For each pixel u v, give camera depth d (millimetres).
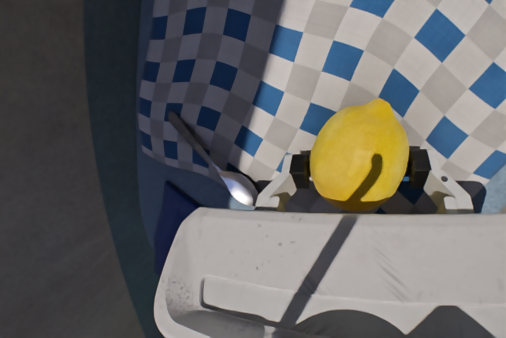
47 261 301
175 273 111
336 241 98
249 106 195
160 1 185
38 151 233
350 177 118
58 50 204
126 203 442
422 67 126
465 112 124
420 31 118
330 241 99
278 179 142
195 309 99
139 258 582
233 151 222
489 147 124
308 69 160
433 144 142
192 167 257
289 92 174
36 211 257
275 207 129
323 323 82
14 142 200
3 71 162
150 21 200
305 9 142
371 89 147
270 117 190
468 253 74
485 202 139
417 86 133
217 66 191
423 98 134
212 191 262
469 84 117
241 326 88
